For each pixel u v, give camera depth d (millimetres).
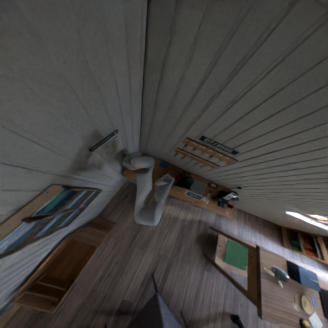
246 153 624
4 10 126
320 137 407
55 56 185
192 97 443
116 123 477
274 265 1023
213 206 1106
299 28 224
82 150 395
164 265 1405
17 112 188
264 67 291
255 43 264
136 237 1472
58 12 160
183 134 681
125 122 542
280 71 287
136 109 556
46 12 151
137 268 1321
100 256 1286
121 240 1413
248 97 368
